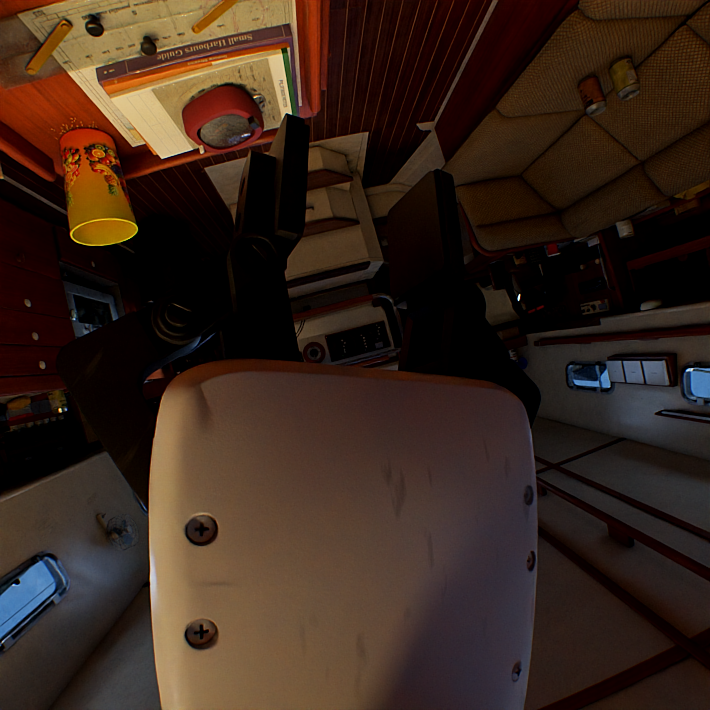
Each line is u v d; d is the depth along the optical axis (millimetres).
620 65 985
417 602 74
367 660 66
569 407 2449
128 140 450
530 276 3178
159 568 60
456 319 110
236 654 59
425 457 84
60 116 374
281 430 72
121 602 1502
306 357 2827
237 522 64
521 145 1496
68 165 399
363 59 1324
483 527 87
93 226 457
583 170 1542
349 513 73
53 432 2178
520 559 92
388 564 73
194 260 2334
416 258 123
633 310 2058
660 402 1690
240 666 58
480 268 2741
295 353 85
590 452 1906
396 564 74
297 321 2722
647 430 1778
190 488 63
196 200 2090
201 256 3050
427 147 2182
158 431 66
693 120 1074
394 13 1133
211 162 1754
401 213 134
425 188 121
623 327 1912
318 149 1873
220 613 60
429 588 76
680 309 1544
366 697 65
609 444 1921
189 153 492
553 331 2586
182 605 58
